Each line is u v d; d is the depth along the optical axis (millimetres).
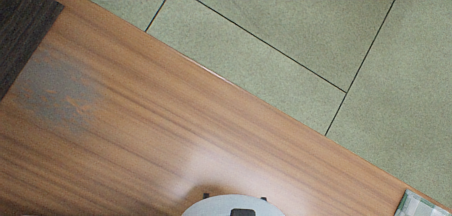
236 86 384
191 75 372
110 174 350
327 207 408
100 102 349
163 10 1123
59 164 338
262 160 390
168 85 366
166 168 363
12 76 329
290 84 1227
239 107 384
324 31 1264
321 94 1256
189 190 369
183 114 369
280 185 394
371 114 1305
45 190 335
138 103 358
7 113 328
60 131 339
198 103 373
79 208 342
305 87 1241
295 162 399
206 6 1164
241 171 383
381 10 1326
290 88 1226
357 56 1296
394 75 1334
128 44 357
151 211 359
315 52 1253
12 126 329
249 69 1190
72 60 343
